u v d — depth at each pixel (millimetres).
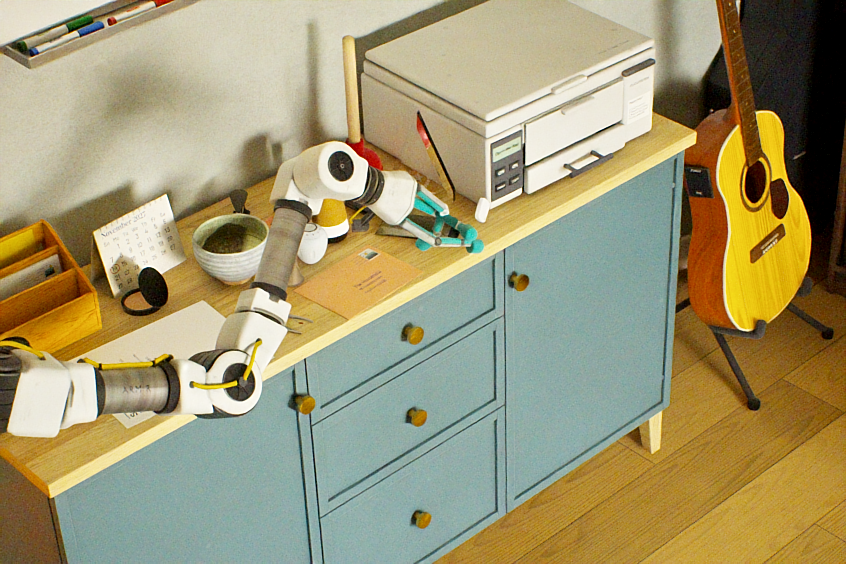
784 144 4266
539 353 3408
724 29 3732
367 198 2711
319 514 3140
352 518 3221
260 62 3220
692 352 4187
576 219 3309
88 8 2893
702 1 4073
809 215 4492
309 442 3035
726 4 3703
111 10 2922
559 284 3358
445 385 3245
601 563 3618
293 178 2699
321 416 3029
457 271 3091
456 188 3247
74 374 2413
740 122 3823
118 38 2977
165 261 3085
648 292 3582
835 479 3800
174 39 3060
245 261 2979
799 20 4085
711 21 4130
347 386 3054
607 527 3705
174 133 3150
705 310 3949
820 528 3677
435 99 3186
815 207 4497
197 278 3067
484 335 3251
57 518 2702
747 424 3962
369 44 3392
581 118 3252
